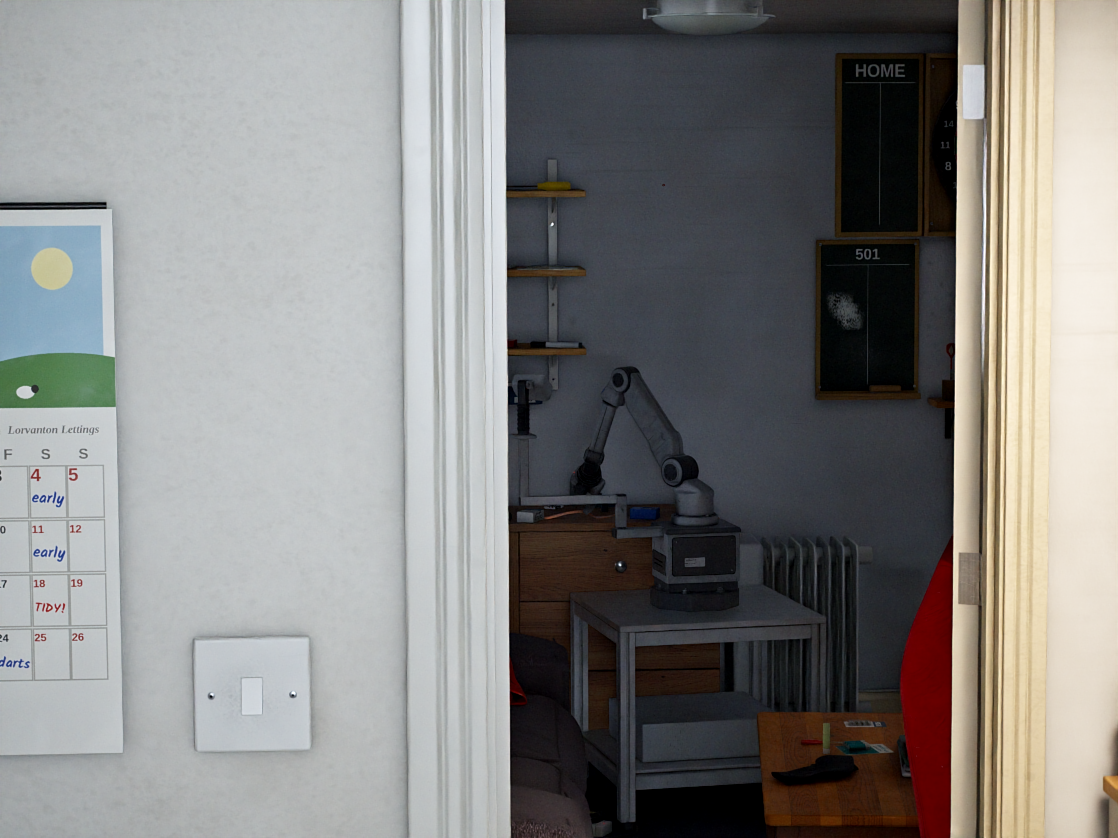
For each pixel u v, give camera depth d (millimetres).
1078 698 3944
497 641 2105
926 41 7972
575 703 7537
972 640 4044
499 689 2109
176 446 2037
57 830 2060
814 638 7135
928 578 8129
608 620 7131
